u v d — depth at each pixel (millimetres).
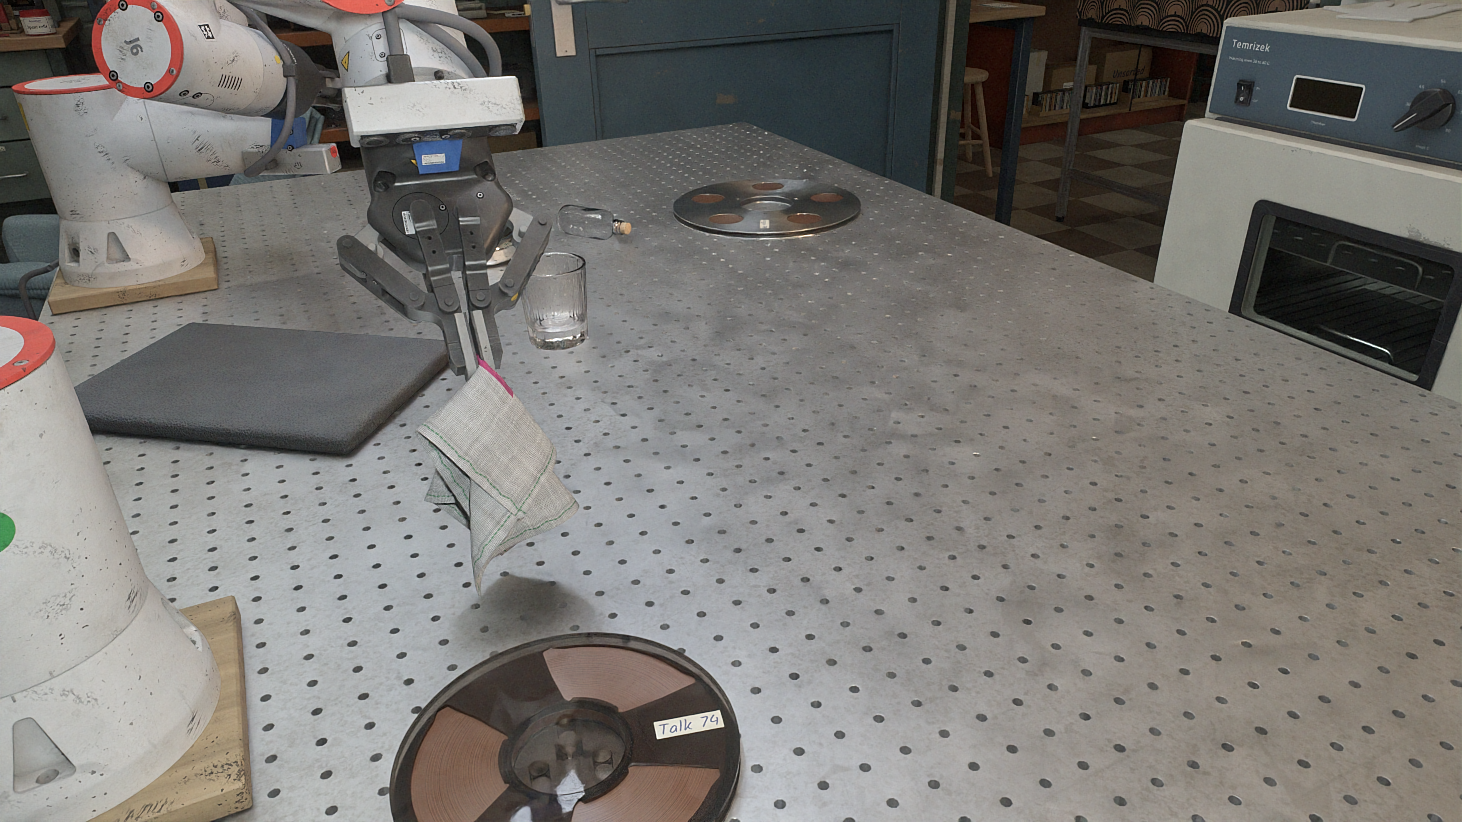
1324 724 526
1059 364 925
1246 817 475
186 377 894
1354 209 1045
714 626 606
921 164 2485
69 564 445
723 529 698
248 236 1333
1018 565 654
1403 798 484
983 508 714
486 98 523
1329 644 581
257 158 972
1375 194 1022
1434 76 979
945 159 2570
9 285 2253
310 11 576
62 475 437
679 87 2153
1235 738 519
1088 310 1040
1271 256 1350
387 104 505
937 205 1394
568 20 1982
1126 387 880
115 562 472
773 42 2198
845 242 1257
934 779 499
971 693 551
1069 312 1036
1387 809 478
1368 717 530
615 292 1118
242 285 1163
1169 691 550
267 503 741
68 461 441
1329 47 1065
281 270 1208
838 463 774
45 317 1085
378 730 537
